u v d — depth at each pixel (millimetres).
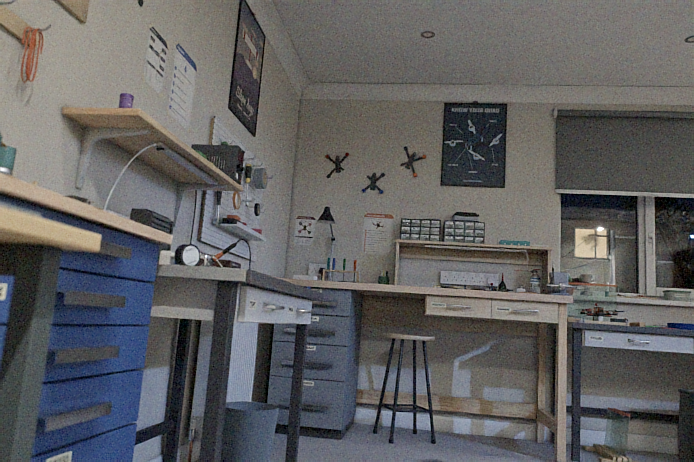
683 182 3858
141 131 1660
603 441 3664
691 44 3343
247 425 2385
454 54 3671
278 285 1637
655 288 3932
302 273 4120
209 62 2593
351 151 4224
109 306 1120
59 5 1554
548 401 3760
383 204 4126
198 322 2610
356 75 4088
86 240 710
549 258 3716
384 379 3601
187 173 2168
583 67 3722
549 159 4022
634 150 3939
